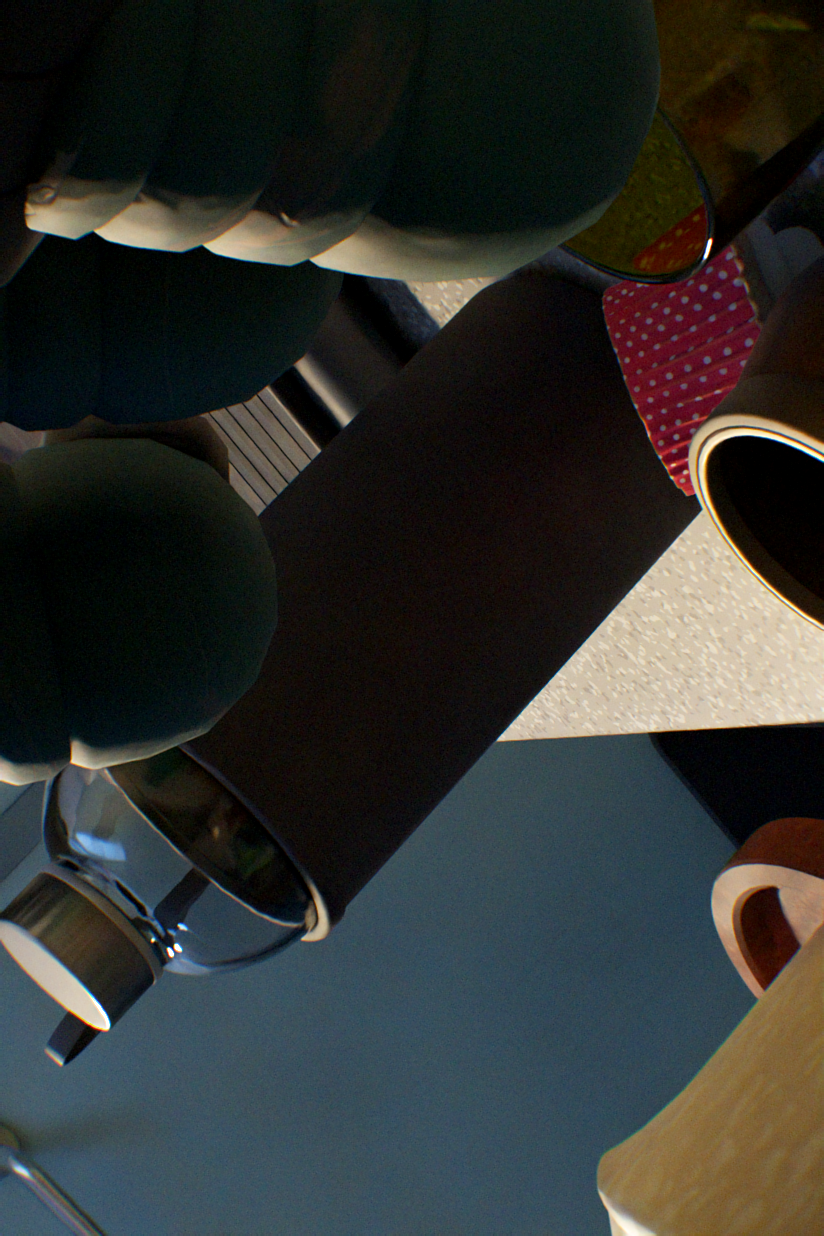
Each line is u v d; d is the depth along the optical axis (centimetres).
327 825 76.5
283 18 7.2
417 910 211.9
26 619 11.8
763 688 94.2
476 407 80.4
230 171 7.4
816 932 44.6
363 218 7.7
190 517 12.1
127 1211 200.8
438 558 78.4
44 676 11.9
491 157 7.6
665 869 220.9
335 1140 207.9
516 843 215.7
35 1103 198.6
